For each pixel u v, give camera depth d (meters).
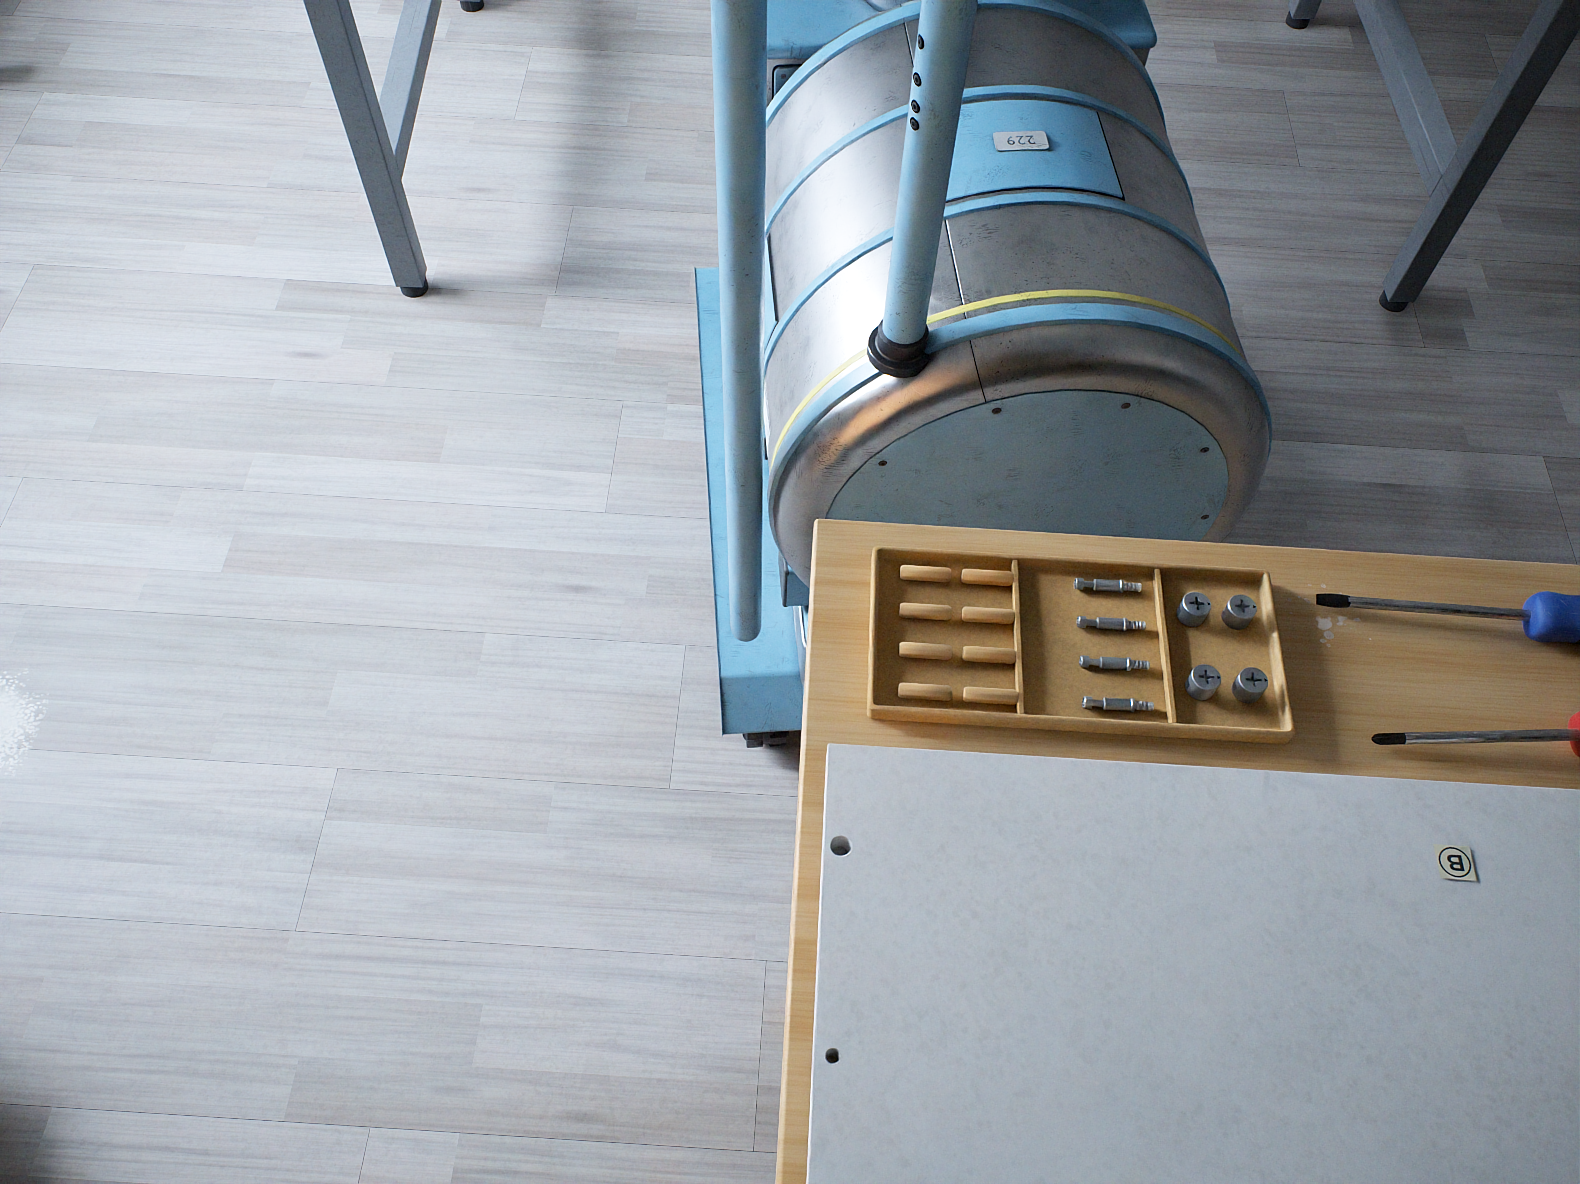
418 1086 1.313
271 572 1.631
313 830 1.453
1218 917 0.555
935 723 0.653
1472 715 0.664
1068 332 0.946
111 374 1.793
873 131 1.103
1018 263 0.983
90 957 1.372
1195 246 1.072
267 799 1.471
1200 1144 0.506
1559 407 1.835
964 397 0.967
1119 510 1.110
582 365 1.825
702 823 1.470
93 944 1.379
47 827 1.446
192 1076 1.312
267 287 1.887
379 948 1.386
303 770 1.491
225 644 1.575
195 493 1.691
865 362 0.992
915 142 0.799
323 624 1.593
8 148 2.028
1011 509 1.095
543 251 1.942
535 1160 1.280
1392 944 0.551
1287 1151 0.506
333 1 1.483
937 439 1.005
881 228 1.047
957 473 1.045
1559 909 0.561
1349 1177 0.501
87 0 2.230
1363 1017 0.534
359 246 1.937
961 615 0.682
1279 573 0.707
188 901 1.407
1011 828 0.573
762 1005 1.365
